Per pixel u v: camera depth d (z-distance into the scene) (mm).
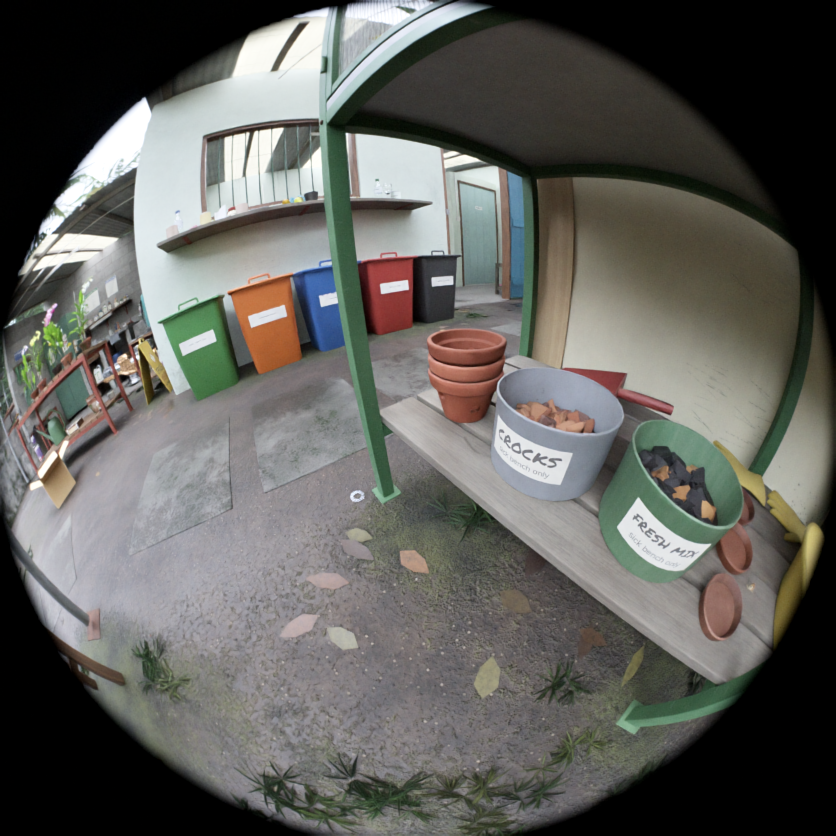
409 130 242
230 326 1441
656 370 439
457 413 437
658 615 139
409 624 356
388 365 1266
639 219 306
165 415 1098
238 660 263
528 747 139
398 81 117
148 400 1328
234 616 338
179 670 192
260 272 1399
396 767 134
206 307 997
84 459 770
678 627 115
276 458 735
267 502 594
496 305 2585
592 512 281
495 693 239
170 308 1100
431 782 106
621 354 507
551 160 327
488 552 461
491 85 115
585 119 132
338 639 330
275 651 296
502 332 1668
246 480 662
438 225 1982
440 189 1789
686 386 380
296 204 1106
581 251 472
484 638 323
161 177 531
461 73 97
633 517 189
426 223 1912
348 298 350
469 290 3828
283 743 143
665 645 111
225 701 180
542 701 207
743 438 258
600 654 244
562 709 184
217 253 1145
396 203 1498
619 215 340
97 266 1376
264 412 984
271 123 766
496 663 282
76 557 256
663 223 263
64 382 1415
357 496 606
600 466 272
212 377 1194
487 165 3469
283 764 102
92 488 568
